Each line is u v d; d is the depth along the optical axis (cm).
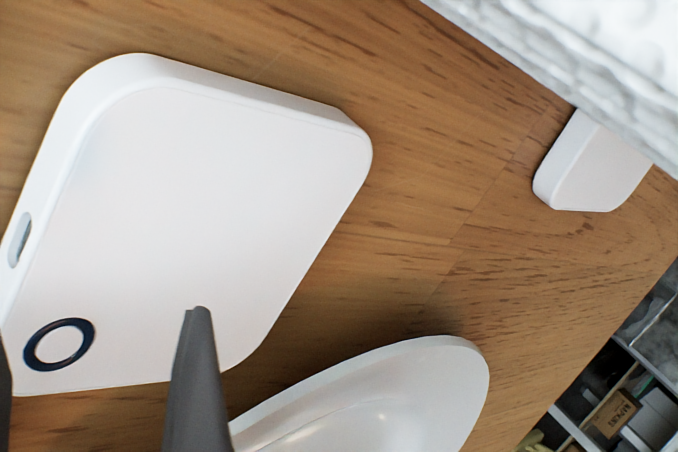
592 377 449.9
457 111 16.3
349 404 19.3
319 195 13.3
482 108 16.9
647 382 461.1
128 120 9.6
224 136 10.9
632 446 568.7
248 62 11.6
